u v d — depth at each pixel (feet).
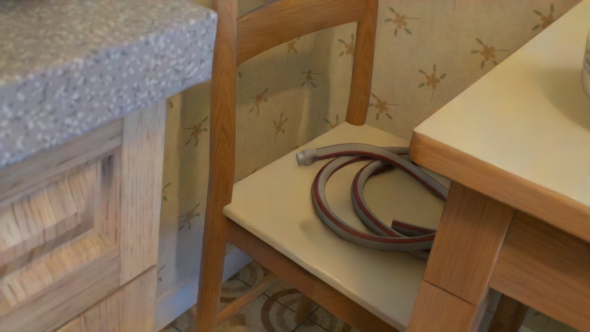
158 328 4.402
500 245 1.858
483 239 1.877
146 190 1.434
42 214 1.224
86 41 1.049
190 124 3.923
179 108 3.780
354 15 3.552
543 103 2.042
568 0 3.702
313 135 5.010
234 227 3.106
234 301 3.671
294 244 2.890
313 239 2.937
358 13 3.568
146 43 1.110
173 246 4.264
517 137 1.818
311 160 3.374
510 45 3.983
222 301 4.758
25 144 0.976
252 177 3.277
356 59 3.718
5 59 0.961
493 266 1.895
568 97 2.115
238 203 3.083
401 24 4.331
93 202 1.349
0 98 0.907
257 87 4.362
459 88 4.260
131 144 1.337
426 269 2.017
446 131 1.786
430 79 4.350
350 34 4.560
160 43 1.138
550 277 1.821
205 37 1.232
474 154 1.701
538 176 1.653
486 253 1.887
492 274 1.921
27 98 0.947
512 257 1.867
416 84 4.417
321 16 3.361
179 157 3.957
